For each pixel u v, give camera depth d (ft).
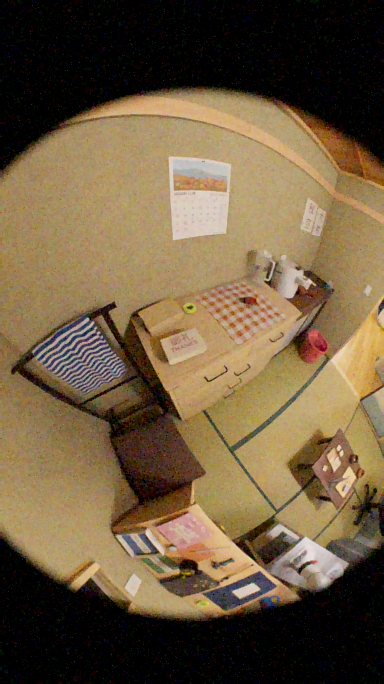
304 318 4.159
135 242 1.662
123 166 0.670
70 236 1.066
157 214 1.471
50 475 0.994
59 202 0.620
